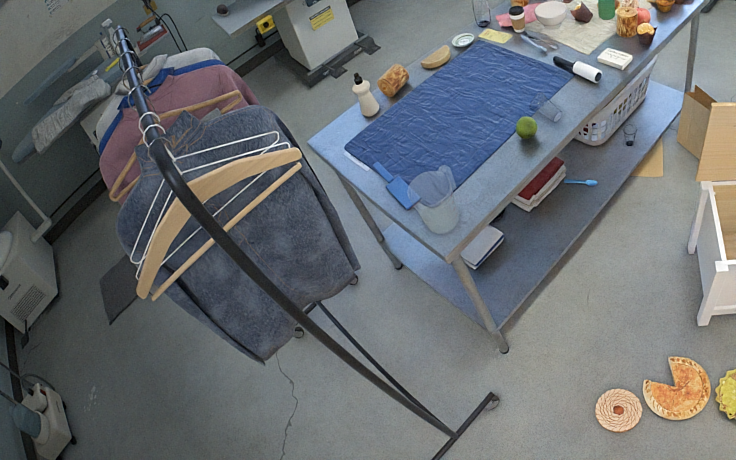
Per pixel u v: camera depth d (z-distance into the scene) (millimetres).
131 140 761
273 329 1014
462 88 1739
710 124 1647
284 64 3397
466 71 1815
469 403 1690
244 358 1718
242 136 837
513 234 2024
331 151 1516
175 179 484
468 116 1625
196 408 1474
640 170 2598
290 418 1547
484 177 1428
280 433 1487
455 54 1911
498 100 1683
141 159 641
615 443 1578
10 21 1403
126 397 1393
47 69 1787
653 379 1771
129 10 2306
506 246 1979
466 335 1916
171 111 768
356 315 1956
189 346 1704
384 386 1030
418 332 1915
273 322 1014
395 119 1623
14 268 1332
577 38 1963
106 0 2106
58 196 2026
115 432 1227
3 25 1353
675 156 2669
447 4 4036
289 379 1681
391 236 2007
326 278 1149
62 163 2035
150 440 1275
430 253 1948
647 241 2269
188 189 501
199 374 1607
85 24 2001
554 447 1568
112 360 1517
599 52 1888
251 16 2589
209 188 605
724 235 2144
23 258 1417
